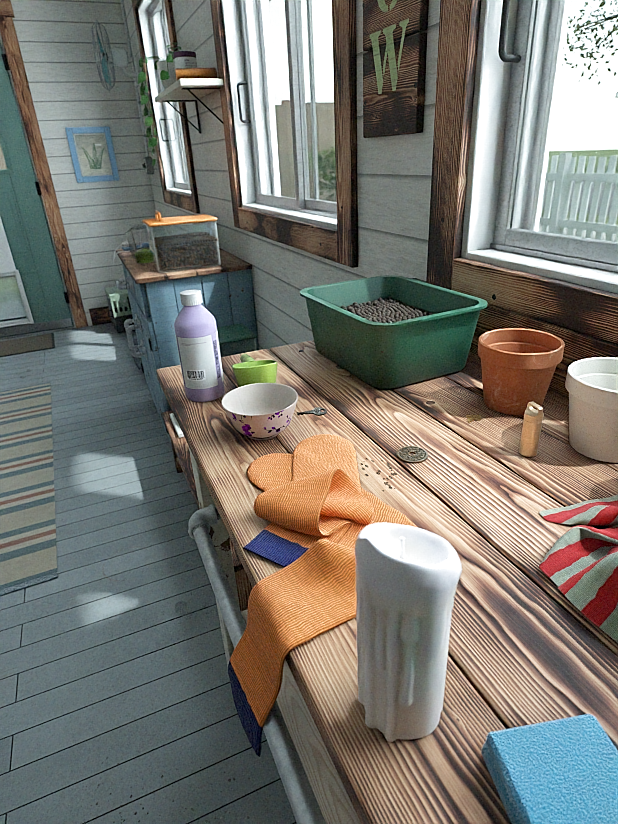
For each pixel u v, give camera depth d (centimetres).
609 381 62.4
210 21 190.9
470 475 57.8
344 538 48.8
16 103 358.7
